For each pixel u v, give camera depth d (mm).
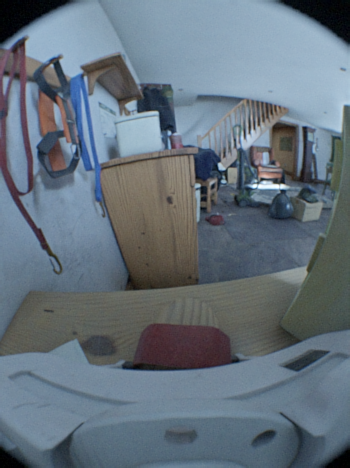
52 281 310
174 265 830
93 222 557
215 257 1251
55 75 177
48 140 199
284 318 129
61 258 358
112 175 561
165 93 1484
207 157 1682
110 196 609
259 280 202
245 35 414
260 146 3530
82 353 132
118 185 586
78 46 184
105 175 558
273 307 161
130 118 465
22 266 222
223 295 191
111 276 672
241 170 1940
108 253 671
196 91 2153
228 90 2005
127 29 372
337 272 74
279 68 841
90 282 492
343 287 70
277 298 170
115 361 128
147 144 537
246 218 1821
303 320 109
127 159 518
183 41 654
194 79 1628
